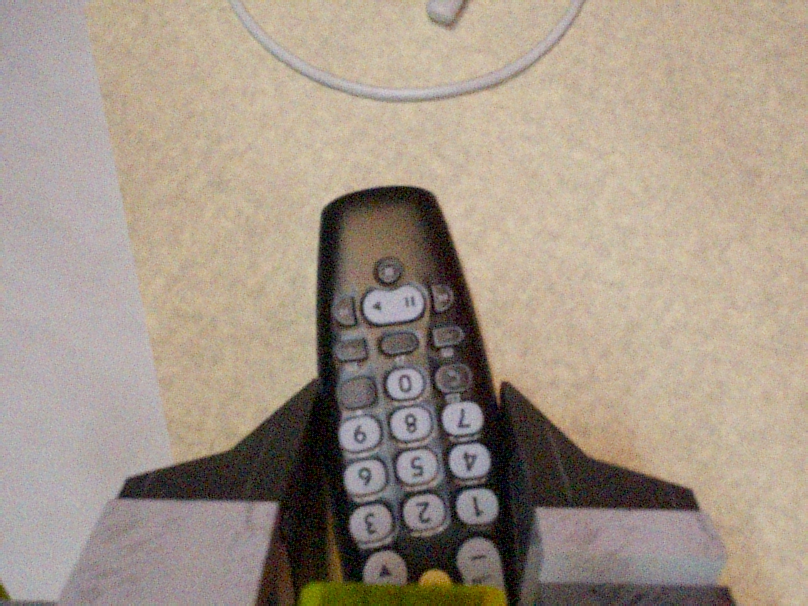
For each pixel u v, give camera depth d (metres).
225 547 0.128
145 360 0.213
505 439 0.183
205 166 0.228
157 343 0.211
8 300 0.219
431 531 0.170
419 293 0.186
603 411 0.205
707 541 0.130
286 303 0.215
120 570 0.123
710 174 0.224
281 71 0.237
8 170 0.231
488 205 0.223
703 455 0.200
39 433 0.207
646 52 0.237
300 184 0.226
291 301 0.215
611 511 0.135
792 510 0.194
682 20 0.243
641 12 0.242
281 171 0.227
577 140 0.228
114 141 0.230
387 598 0.106
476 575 0.166
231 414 0.206
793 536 0.192
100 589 0.120
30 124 0.236
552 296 0.215
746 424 0.201
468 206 0.223
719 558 0.127
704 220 0.219
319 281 0.191
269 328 0.213
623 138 0.227
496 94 0.235
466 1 0.245
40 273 0.221
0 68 0.242
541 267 0.217
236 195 0.225
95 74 0.241
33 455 0.206
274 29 0.242
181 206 0.224
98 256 0.223
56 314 0.217
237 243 0.220
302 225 0.222
